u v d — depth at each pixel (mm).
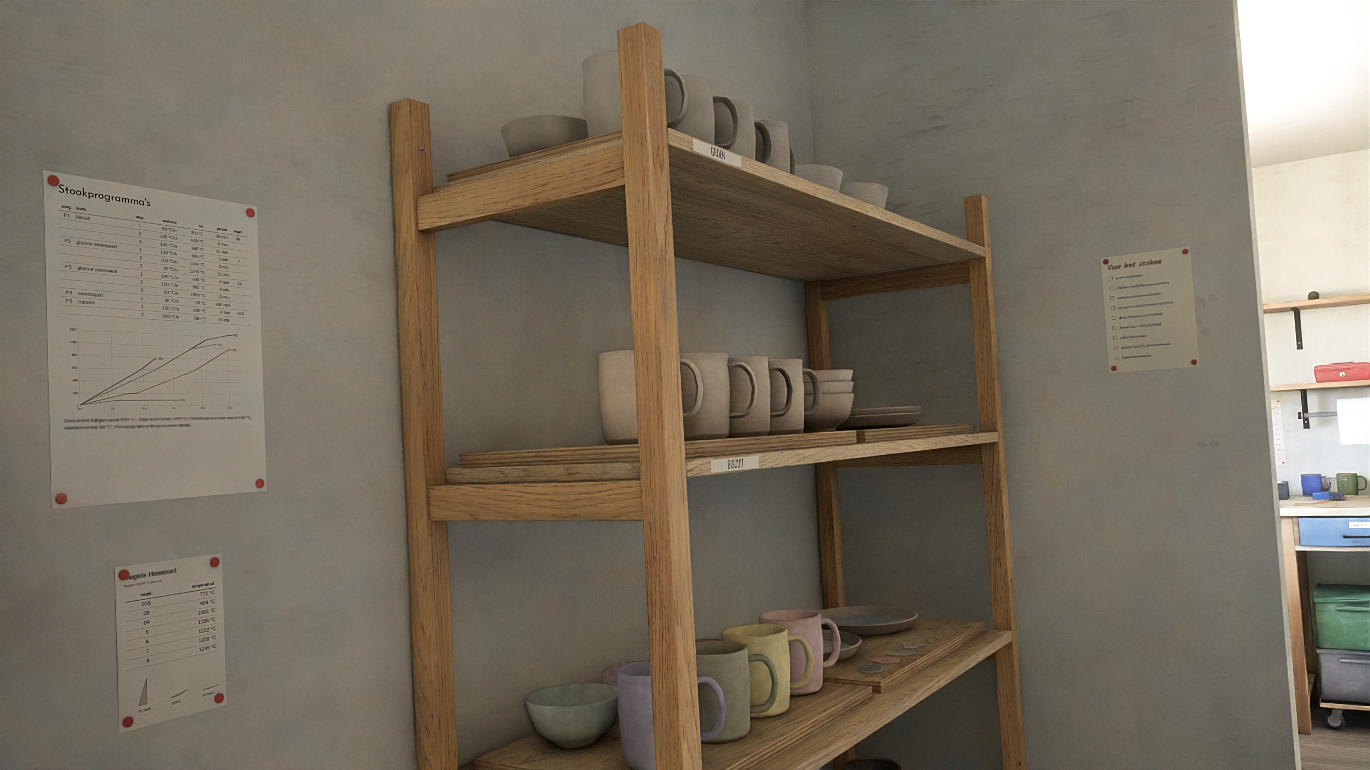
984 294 1929
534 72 1485
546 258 1478
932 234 1699
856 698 1429
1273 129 4203
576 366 1515
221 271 1056
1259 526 1761
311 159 1158
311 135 1161
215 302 1048
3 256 889
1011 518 1990
